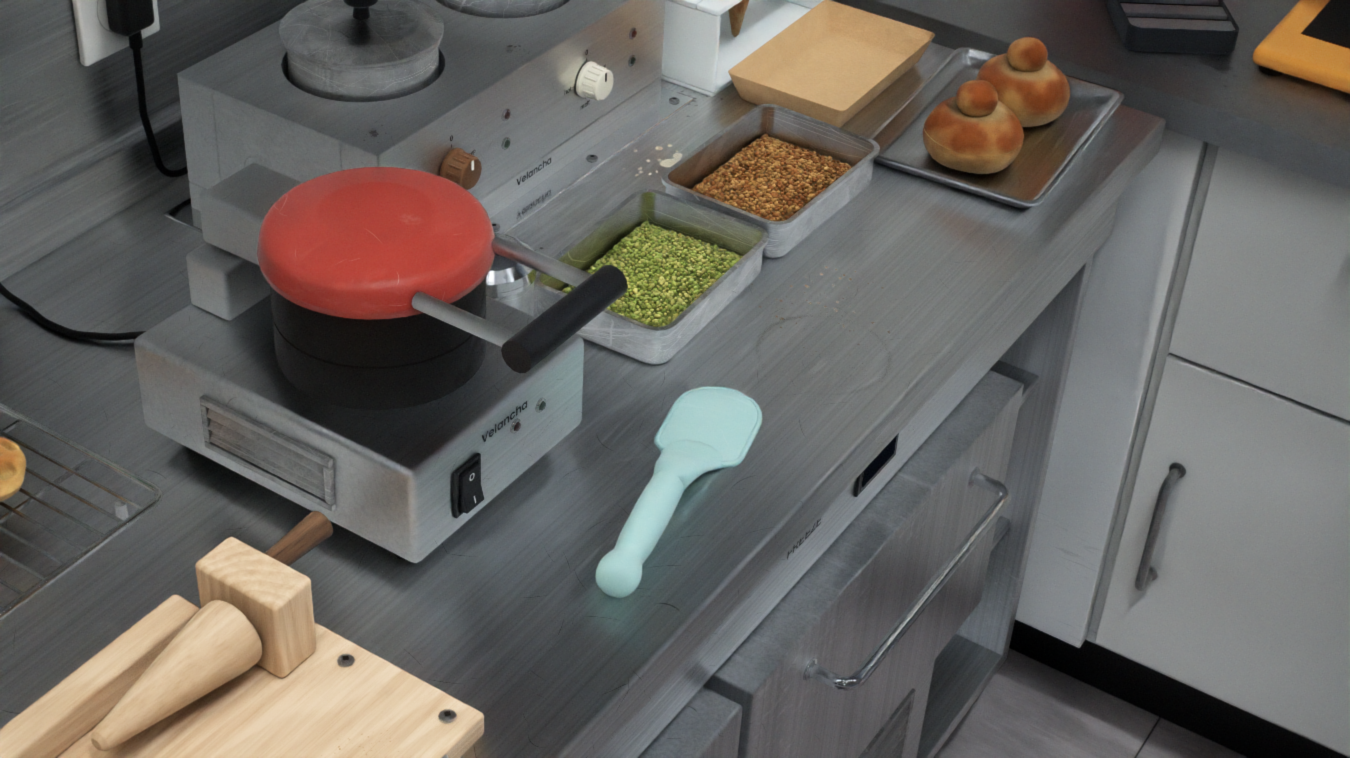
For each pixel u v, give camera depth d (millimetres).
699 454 1463
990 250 1730
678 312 1602
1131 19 2058
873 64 2002
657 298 1605
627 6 1793
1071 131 1909
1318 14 2089
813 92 1947
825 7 2047
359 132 1574
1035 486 2242
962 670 2379
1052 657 2577
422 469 1297
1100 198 1837
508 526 1403
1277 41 2033
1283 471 2165
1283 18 2086
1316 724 2310
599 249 1671
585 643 1312
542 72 1709
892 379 1569
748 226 1668
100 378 1518
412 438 1319
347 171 1386
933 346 1608
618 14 1784
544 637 1315
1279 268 2046
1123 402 2240
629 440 1489
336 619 1318
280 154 1613
